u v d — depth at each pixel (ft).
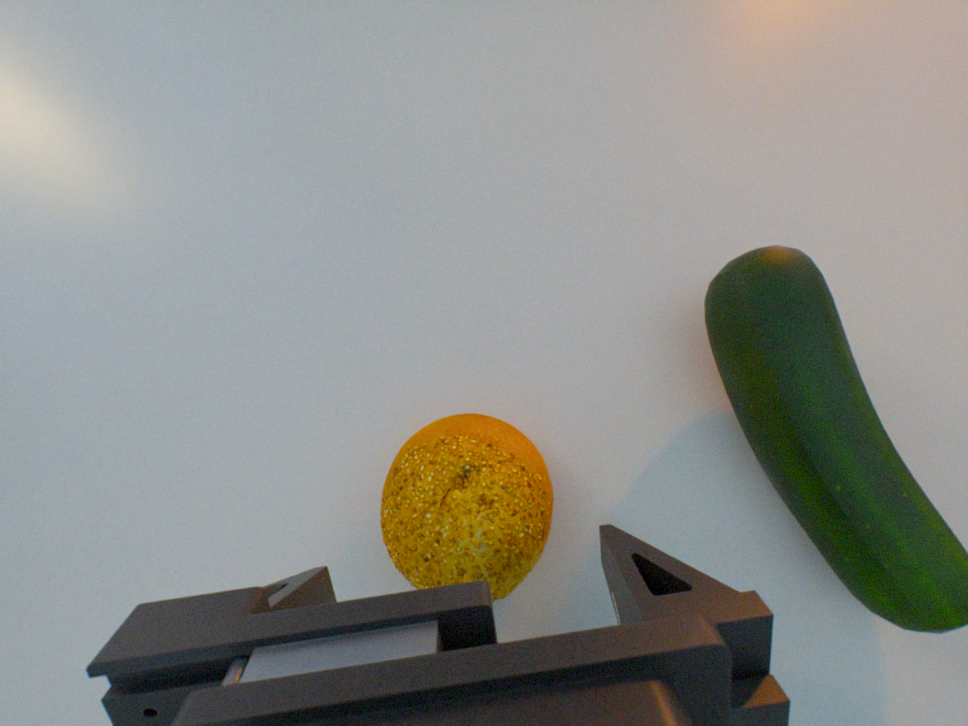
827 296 0.571
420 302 0.785
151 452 0.742
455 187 0.846
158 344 0.796
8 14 1.062
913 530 0.515
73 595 0.688
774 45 0.888
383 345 0.767
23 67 1.009
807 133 0.828
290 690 0.289
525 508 0.584
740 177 0.812
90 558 0.701
